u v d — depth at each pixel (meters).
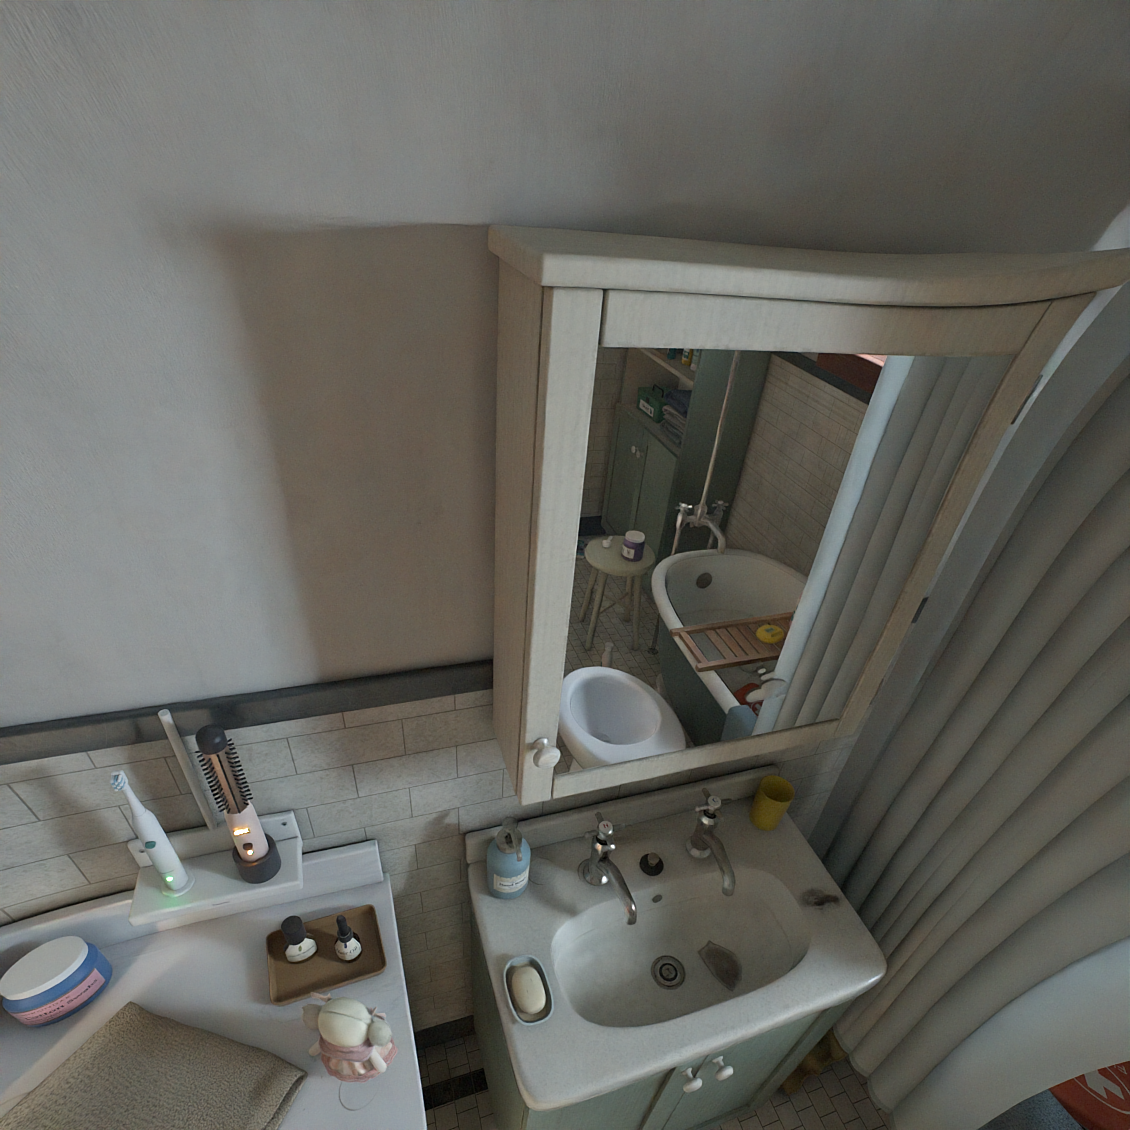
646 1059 0.937
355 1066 0.829
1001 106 0.692
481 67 0.526
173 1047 0.879
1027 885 0.988
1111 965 0.917
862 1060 1.420
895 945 1.278
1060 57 0.693
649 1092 1.133
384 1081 0.874
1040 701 0.932
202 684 0.790
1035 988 1.020
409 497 0.728
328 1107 0.847
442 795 1.055
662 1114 1.246
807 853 1.249
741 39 0.577
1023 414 0.962
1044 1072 1.056
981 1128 1.254
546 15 0.527
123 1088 0.855
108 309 0.543
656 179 0.608
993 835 1.041
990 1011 1.099
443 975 1.447
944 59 0.649
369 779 0.976
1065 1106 1.416
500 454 0.690
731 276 0.505
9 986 0.868
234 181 0.519
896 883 1.251
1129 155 0.777
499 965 1.027
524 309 0.541
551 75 0.542
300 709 0.843
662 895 1.194
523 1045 0.937
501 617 0.805
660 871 1.181
